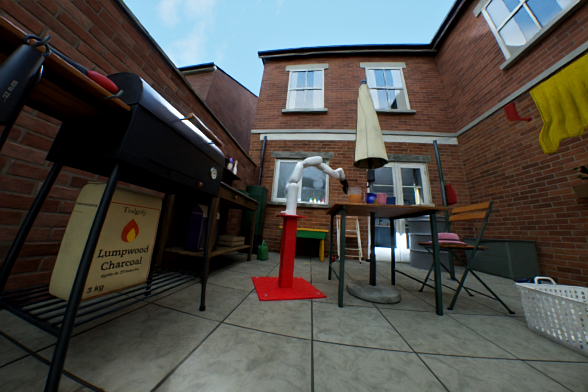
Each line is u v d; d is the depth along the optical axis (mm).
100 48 865
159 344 568
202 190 862
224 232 2441
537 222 1885
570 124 890
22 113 608
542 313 700
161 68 1294
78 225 495
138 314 730
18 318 537
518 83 2116
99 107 433
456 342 682
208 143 902
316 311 985
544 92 1018
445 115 3490
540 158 1879
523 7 1952
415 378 496
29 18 585
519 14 2013
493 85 2495
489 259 2123
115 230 544
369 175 1563
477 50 2746
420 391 447
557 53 1653
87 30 793
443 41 3591
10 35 247
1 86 217
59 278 454
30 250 649
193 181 782
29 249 646
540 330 703
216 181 991
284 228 1487
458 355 600
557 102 954
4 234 574
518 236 2098
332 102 4012
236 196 1711
